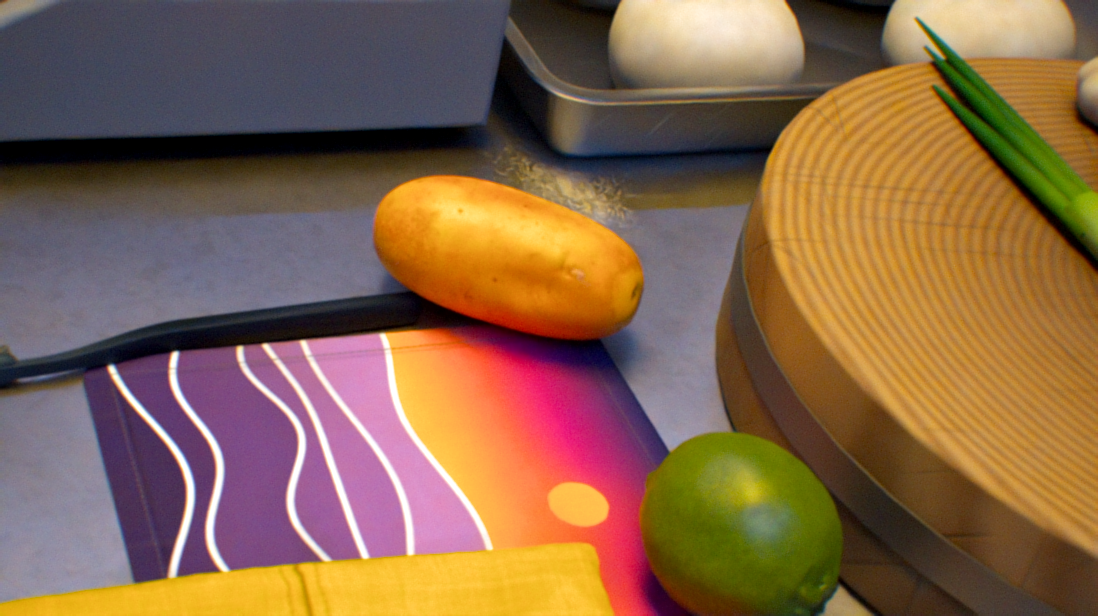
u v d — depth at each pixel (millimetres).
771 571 516
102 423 578
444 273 634
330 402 609
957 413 544
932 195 659
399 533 562
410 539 560
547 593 530
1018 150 683
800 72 822
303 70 712
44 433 572
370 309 644
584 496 594
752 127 801
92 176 700
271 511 559
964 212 653
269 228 694
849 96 714
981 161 690
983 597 536
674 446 628
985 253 631
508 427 617
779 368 597
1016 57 776
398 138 771
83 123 691
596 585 537
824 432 573
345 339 641
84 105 686
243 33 691
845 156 671
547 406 631
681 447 543
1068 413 557
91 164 707
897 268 610
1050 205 655
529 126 802
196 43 686
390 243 640
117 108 692
